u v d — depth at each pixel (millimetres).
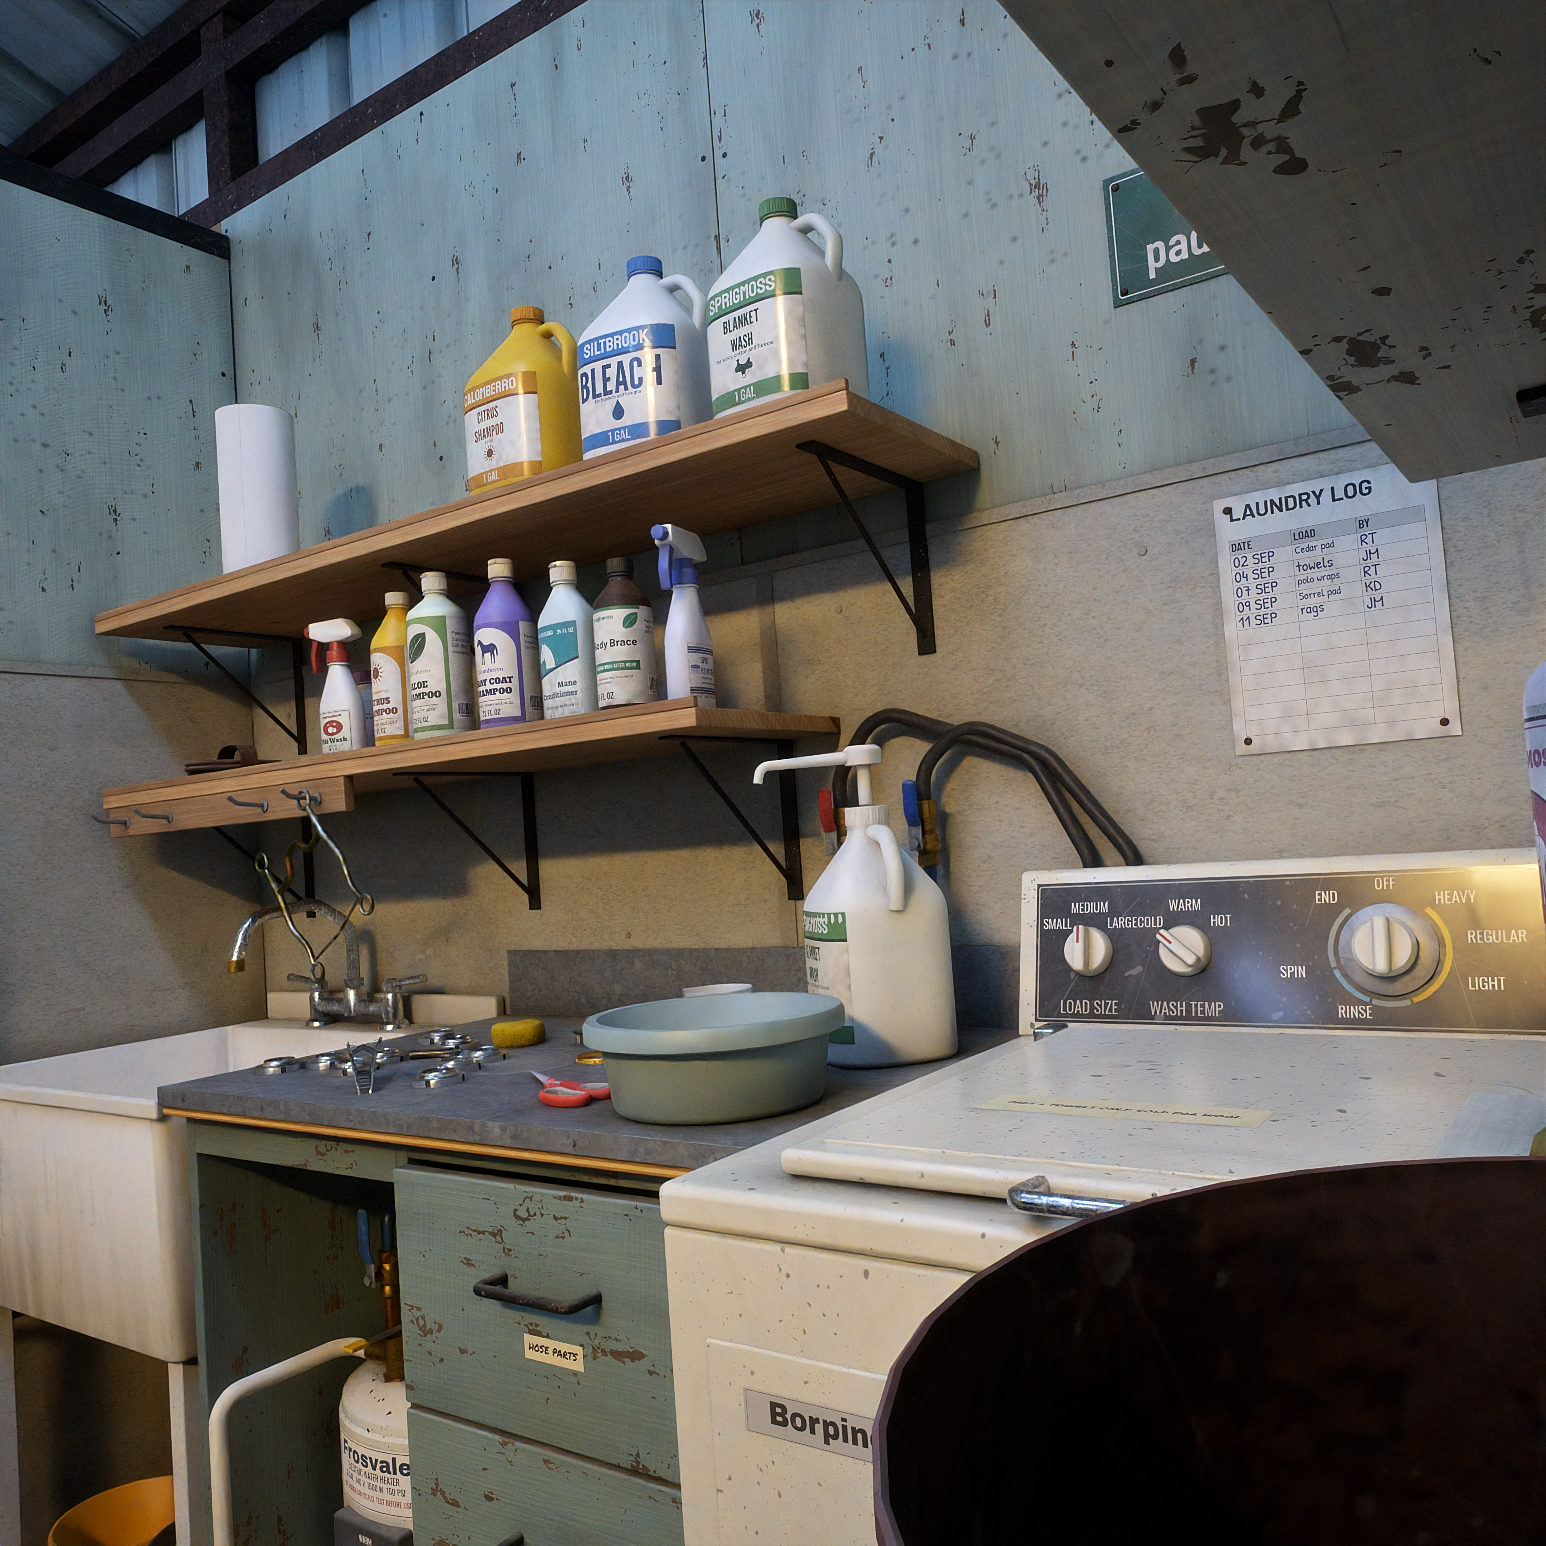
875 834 1347
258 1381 1494
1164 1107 886
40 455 2138
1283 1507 135
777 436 1355
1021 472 1509
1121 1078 996
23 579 2098
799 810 1685
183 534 2337
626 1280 1102
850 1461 782
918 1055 1318
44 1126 1708
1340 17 215
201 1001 2278
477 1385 1212
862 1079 1263
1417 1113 821
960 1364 107
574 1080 1372
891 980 1316
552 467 1595
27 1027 2036
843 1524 784
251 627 2190
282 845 2357
